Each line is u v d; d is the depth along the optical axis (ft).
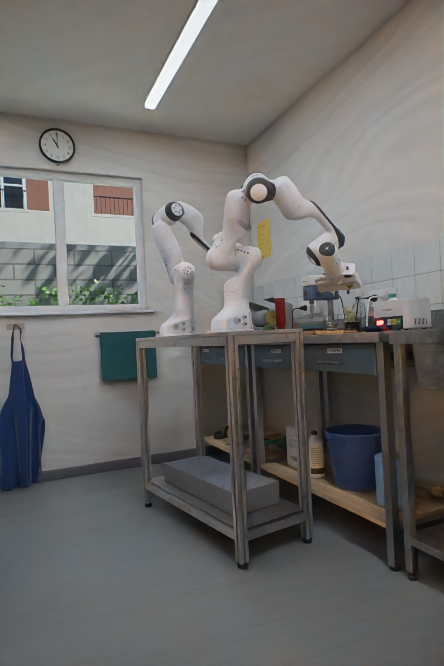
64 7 7.213
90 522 7.851
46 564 6.407
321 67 9.194
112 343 10.854
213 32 7.980
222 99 10.224
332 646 4.424
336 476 7.286
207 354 10.975
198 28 7.571
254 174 6.357
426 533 5.563
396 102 7.826
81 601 5.431
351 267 6.745
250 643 4.529
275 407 11.924
